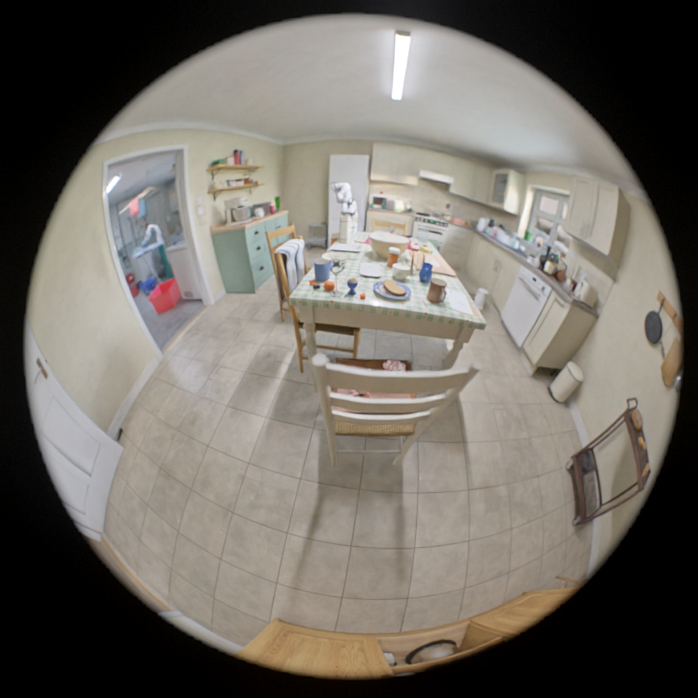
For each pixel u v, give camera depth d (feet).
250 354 5.326
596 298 2.879
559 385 4.131
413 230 9.942
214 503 2.430
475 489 2.896
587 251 3.066
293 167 9.441
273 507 2.649
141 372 3.919
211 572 1.300
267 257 8.120
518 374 5.172
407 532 2.428
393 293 2.835
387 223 6.499
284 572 1.742
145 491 1.964
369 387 1.437
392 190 10.039
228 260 6.885
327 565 1.956
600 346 2.936
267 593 1.319
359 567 1.952
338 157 7.536
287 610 1.099
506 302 6.621
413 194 9.988
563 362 4.471
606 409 2.319
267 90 2.094
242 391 4.412
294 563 1.913
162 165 4.412
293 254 3.328
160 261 12.092
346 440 3.772
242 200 5.557
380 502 2.875
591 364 3.300
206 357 5.106
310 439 3.734
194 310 6.962
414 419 2.058
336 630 0.832
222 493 2.626
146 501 1.803
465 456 3.459
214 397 4.178
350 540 2.339
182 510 2.073
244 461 3.206
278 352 5.450
